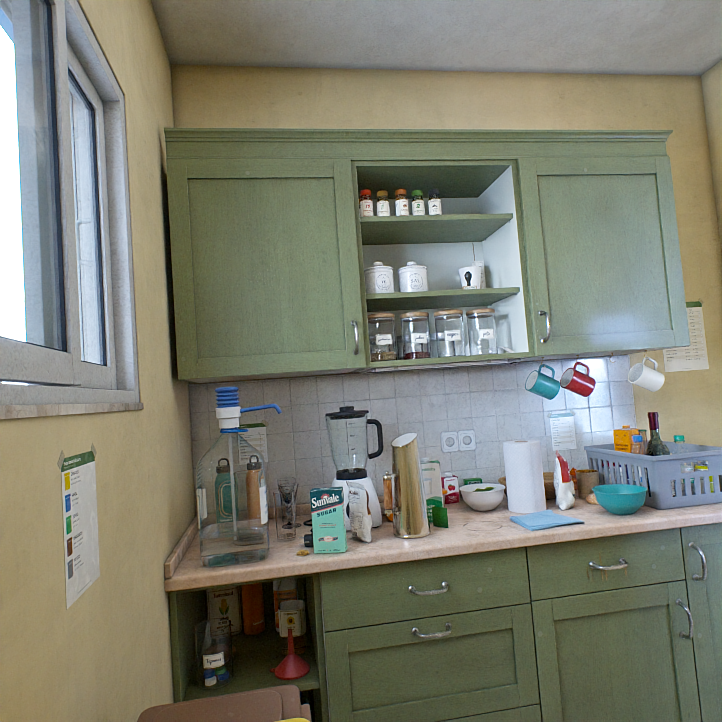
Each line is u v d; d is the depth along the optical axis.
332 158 1.822
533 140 1.942
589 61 2.288
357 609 1.496
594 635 1.605
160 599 1.350
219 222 1.743
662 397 2.324
